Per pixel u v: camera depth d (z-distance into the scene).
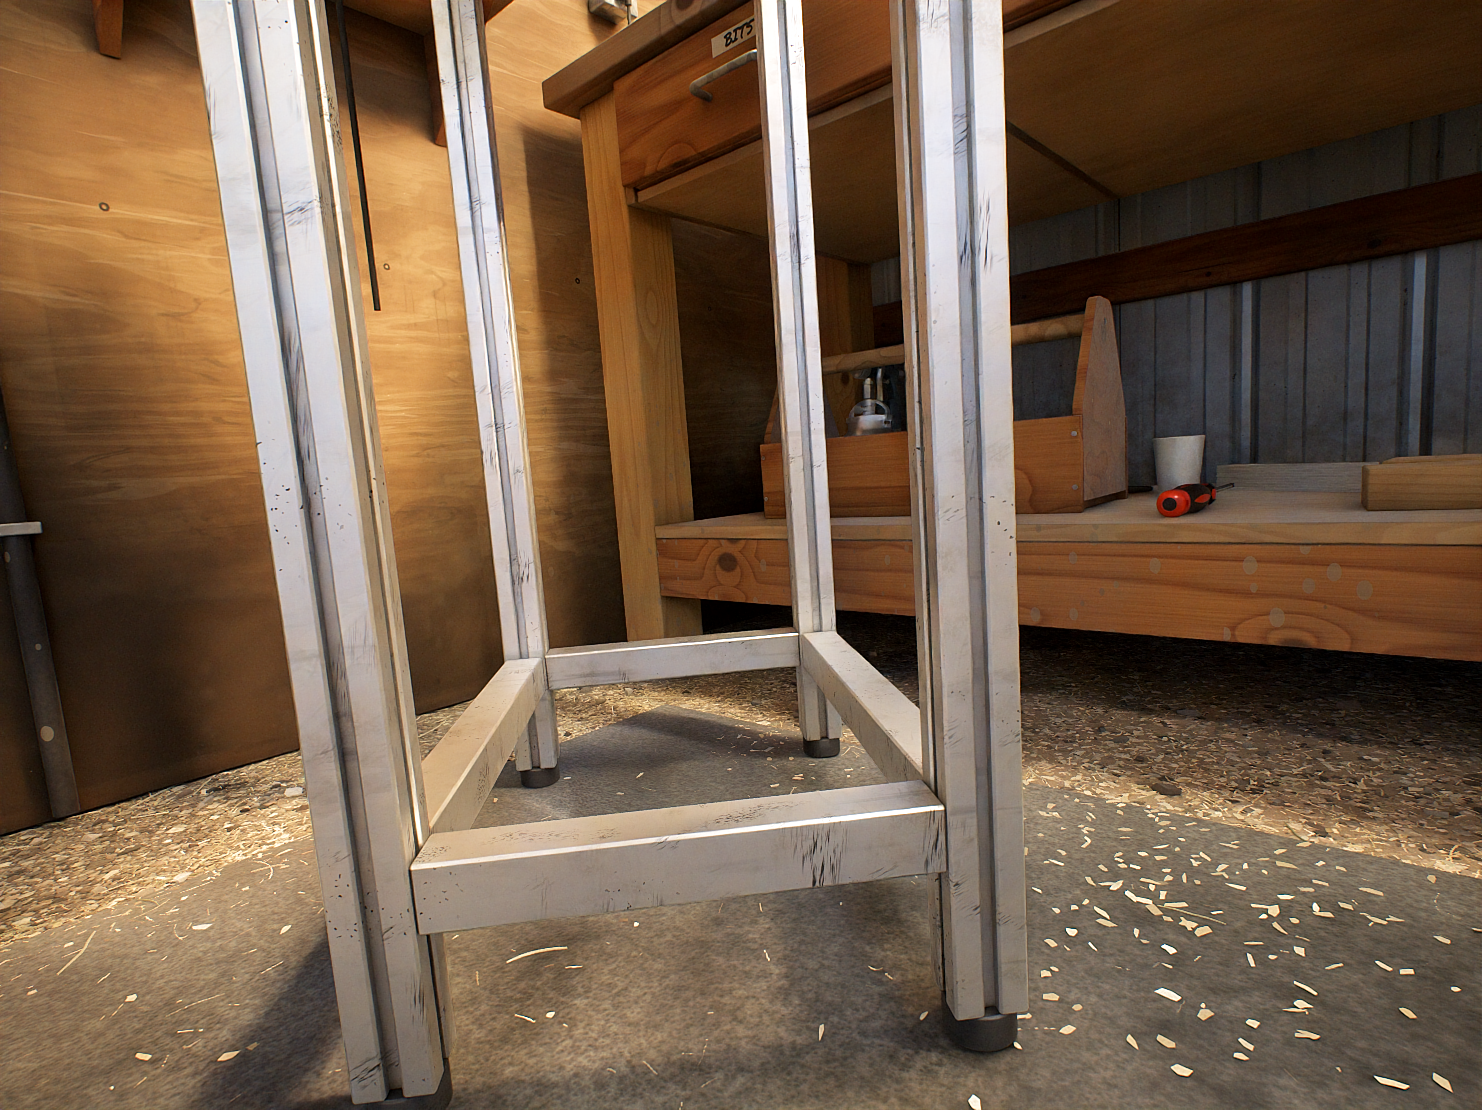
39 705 0.786
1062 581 0.795
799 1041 0.434
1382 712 0.870
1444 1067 0.386
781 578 1.039
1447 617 0.604
